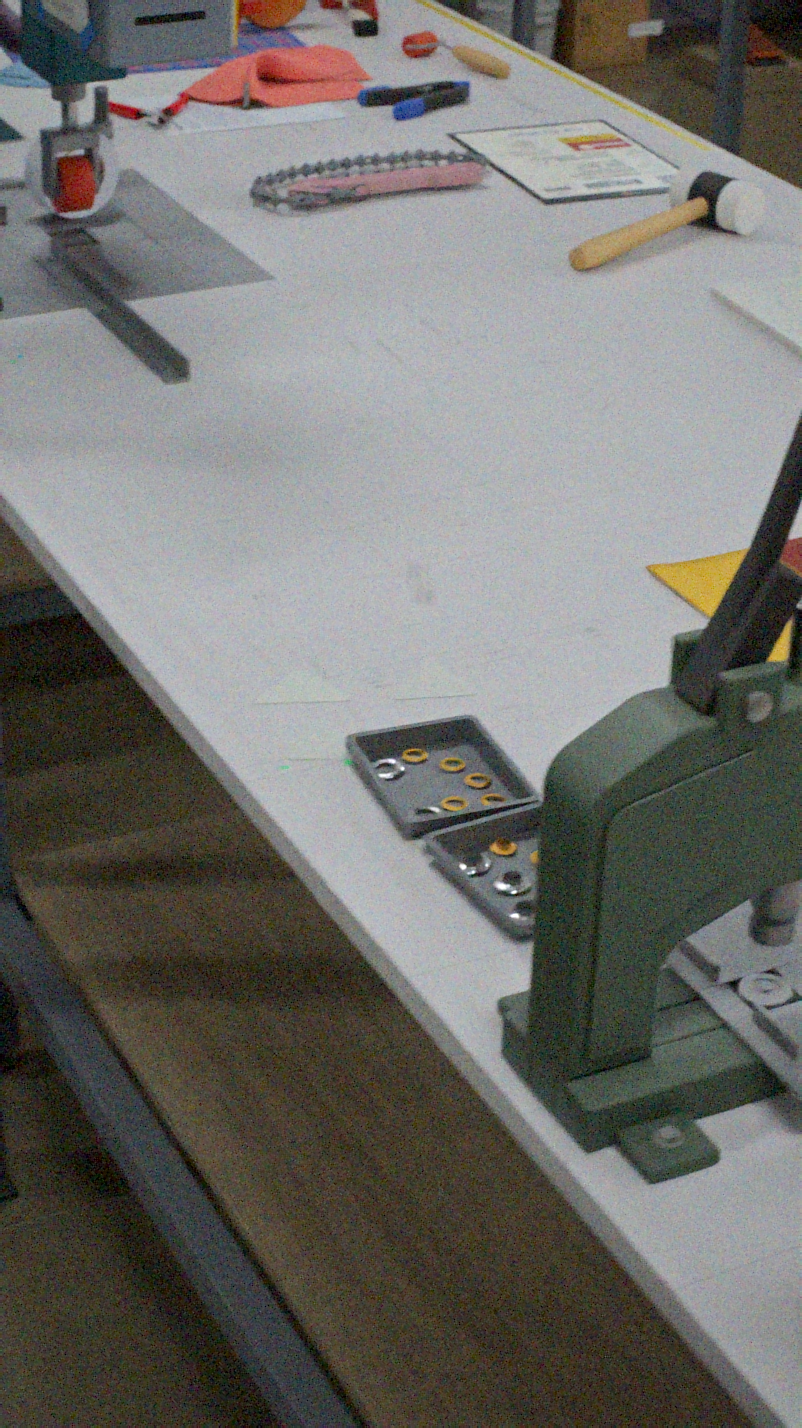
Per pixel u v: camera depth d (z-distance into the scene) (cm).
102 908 283.5
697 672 148.8
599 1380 221.7
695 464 244.1
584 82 359.0
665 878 150.5
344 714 200.5
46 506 231.9
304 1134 250.3
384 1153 248.2
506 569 223.3
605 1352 224.8
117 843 295.1
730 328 276.0
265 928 281.1
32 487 235.4
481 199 311.7
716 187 301.7
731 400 258.3
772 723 148.7
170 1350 260.5
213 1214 242.3
